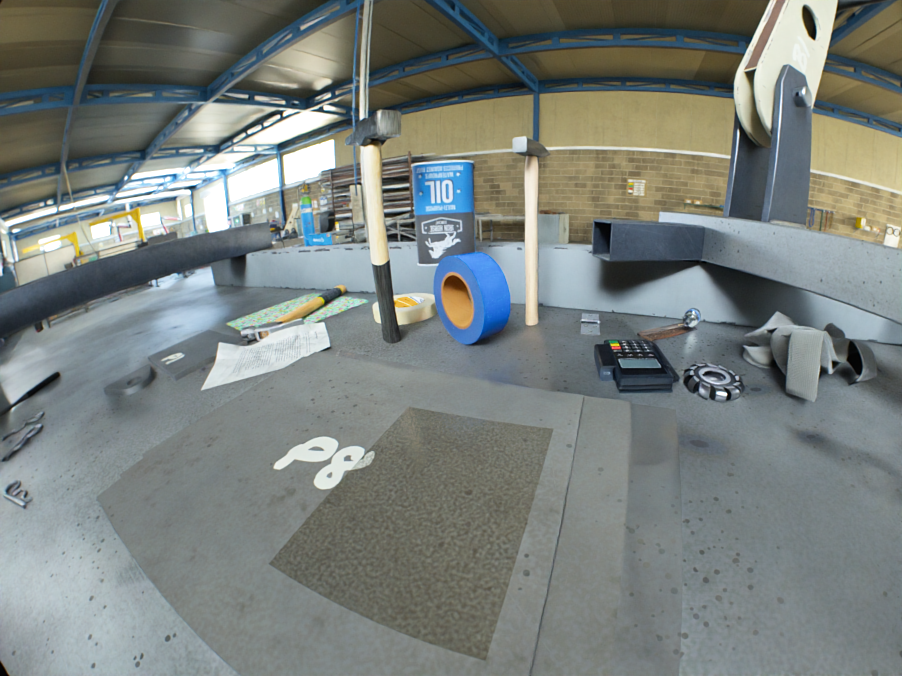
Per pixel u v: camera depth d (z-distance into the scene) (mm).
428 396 310
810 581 144
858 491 201
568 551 172
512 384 383
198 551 116
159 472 157
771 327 432
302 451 219
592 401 324
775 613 131
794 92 338
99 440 177
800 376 328
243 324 553
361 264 739
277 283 853
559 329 550
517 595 139
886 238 7256
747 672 104
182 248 624
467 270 430
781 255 390
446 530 174
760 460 255
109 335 468
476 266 434
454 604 130
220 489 164
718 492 227
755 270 436
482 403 303
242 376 359
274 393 292
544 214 7718
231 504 156
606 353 417
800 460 248
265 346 456
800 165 391
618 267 599
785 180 389
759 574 157
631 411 321
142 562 90
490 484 211
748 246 440
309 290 817
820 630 113
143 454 181
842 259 307
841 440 265
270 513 160
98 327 523
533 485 212
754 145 438
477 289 427
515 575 149
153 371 339
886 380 369
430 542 164
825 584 138
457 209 486
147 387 296
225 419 238
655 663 113
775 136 362
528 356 453
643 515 204
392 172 9595
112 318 608
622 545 175
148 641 62
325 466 209
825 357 332
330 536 156
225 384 336
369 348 465
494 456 237
